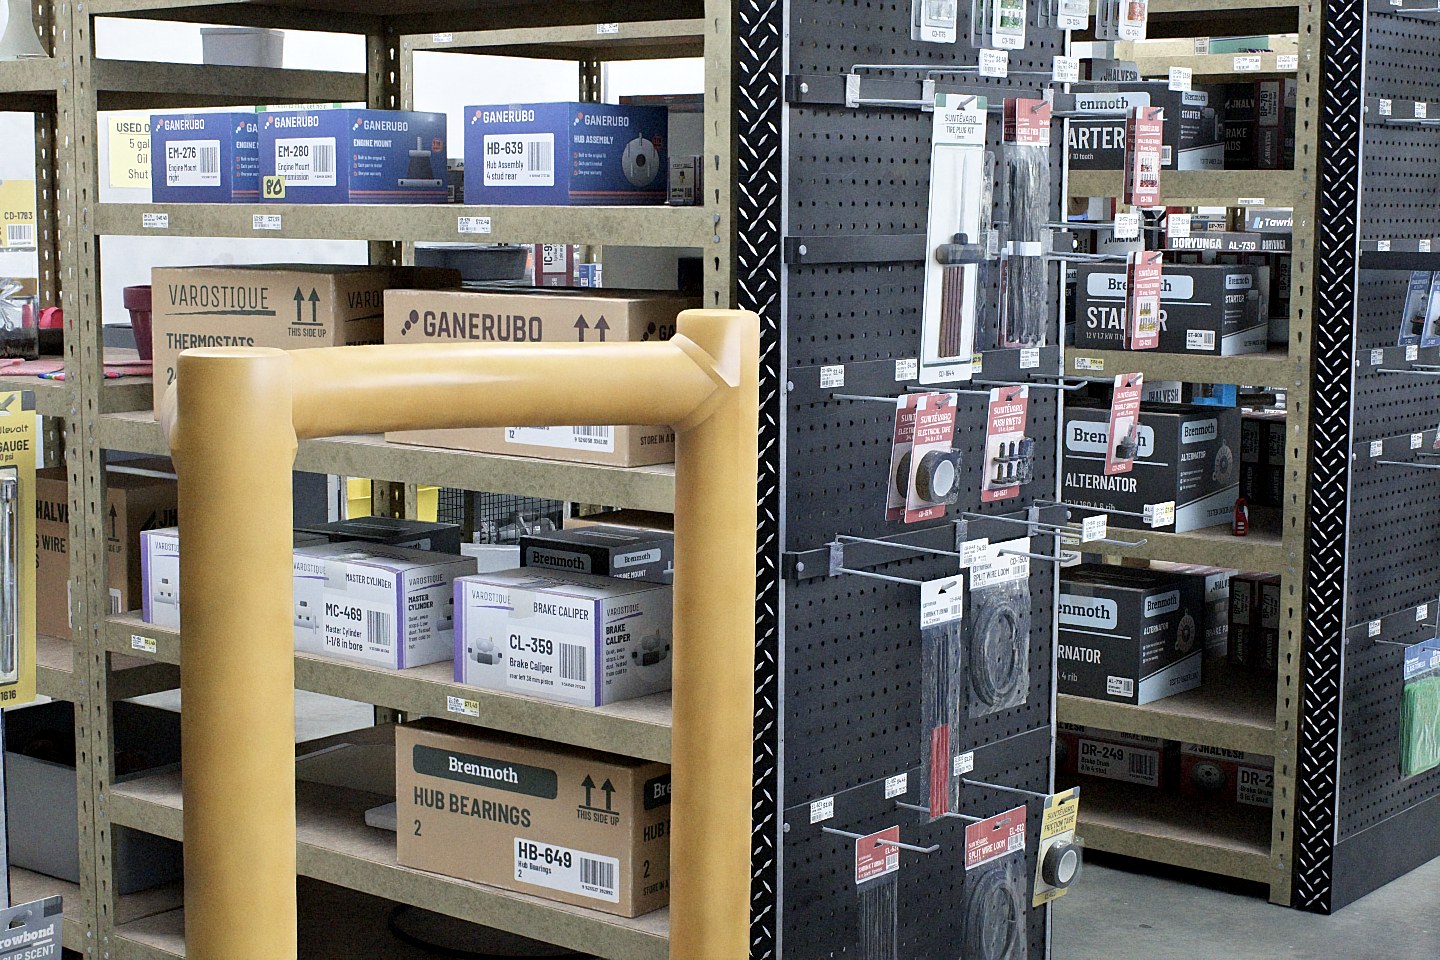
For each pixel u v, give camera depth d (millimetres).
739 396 2257
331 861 3229
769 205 2650
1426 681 3944
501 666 3014
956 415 2956
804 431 2715
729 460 2260
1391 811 4123
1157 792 4451
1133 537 4124
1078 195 4130
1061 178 3102
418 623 3166
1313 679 3929
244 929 1674
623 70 8308
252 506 1641
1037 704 3164
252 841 1669
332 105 7279
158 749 4211
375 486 3951
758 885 2751
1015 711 3122
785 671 2724
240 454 1633
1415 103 3950
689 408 2249
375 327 3251
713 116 2693
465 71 7716
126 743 4263
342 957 3465
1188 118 4039
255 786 1665
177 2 3269
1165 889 4103
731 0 2663
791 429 2696
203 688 1655
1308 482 3918
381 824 3338
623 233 2795
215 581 1643
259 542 1646
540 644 2968
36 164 4459
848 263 2755
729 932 2321
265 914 1680
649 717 2867
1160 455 4103
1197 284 4015
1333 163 3824
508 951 3498
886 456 2846
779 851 2736
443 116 3231
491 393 2185
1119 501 4163
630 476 2823
